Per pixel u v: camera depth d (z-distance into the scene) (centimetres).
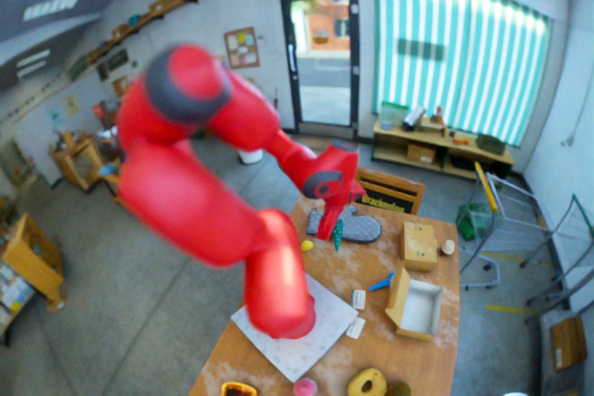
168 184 21.3
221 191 27.2
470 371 94.5
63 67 436.4
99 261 191.6
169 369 117.1
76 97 366.5
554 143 143.1
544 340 72.0
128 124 21.1
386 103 245.3
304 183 51.9
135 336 133.7
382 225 88.5
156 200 20.9
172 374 114.5
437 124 221.6
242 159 295.7
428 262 66.5
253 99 33.0
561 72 104.7
